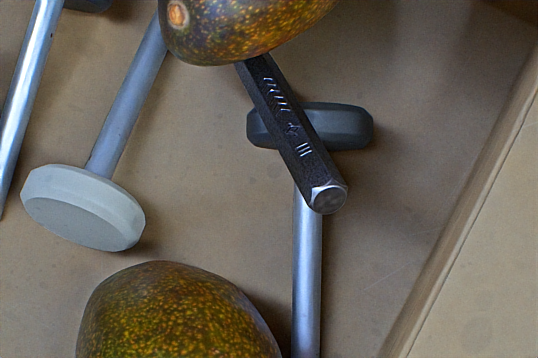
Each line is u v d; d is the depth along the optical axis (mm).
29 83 438
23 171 453
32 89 440
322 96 457
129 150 454
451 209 450
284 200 451
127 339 373
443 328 320
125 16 462
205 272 403
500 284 319
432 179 452
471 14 462
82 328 399
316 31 461
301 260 429
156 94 457
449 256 326
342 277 447
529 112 330
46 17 436
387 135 455
